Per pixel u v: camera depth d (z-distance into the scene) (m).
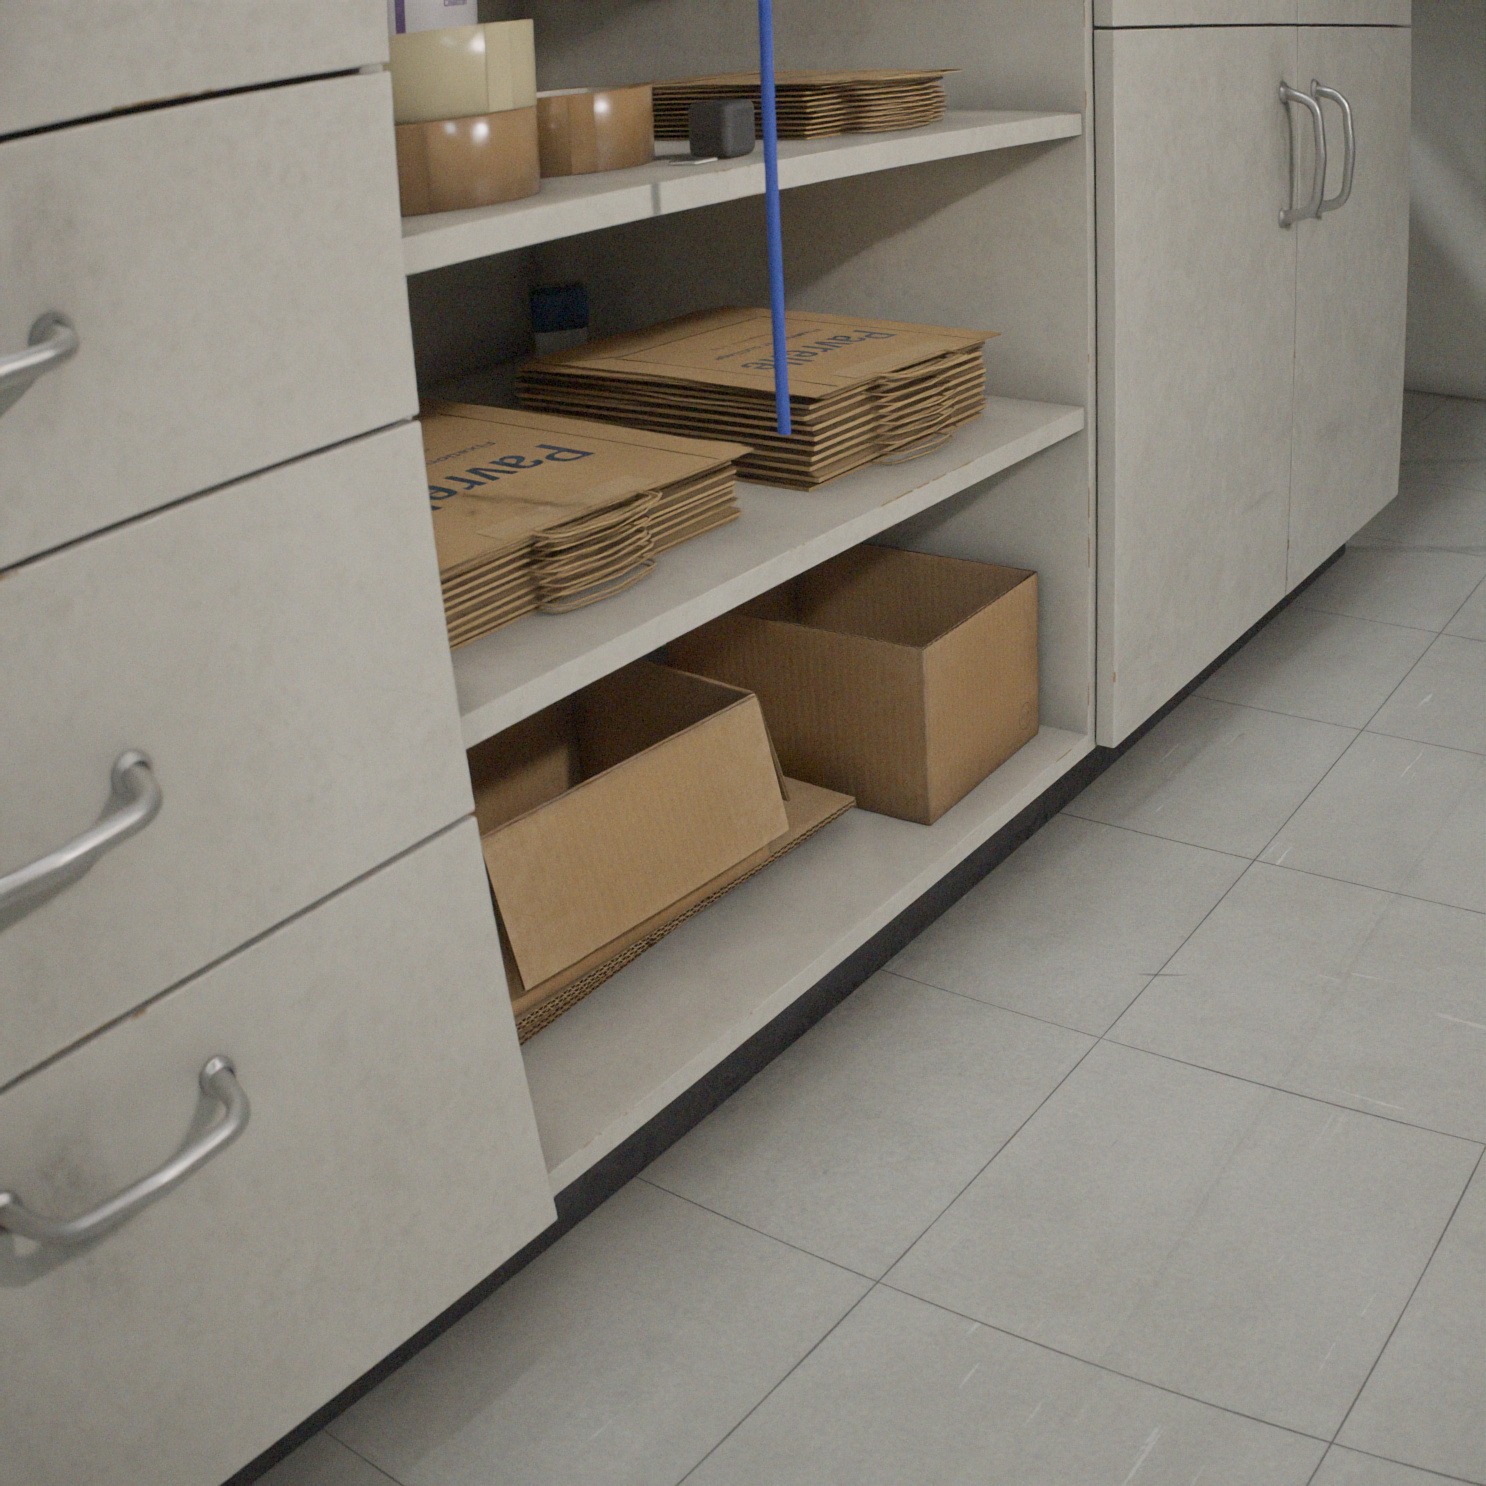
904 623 1.470
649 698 1.212
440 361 1.511
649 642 0.917
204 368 0.602
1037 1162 1.072
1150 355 1.370
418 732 0.743
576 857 1.011
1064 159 1.266
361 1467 0.797
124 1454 0.616
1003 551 1.421
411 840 0.749
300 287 0.637
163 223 0.569
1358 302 1.844
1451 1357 0.876
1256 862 1.438
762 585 1.000
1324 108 1.651
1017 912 1.374
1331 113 1.673
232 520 0.629
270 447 0.640
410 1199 0.777
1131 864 1.443
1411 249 2.946
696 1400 0.868
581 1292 0.951
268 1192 0.691
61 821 0.573
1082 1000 1.251
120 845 0.601
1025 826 1.479
